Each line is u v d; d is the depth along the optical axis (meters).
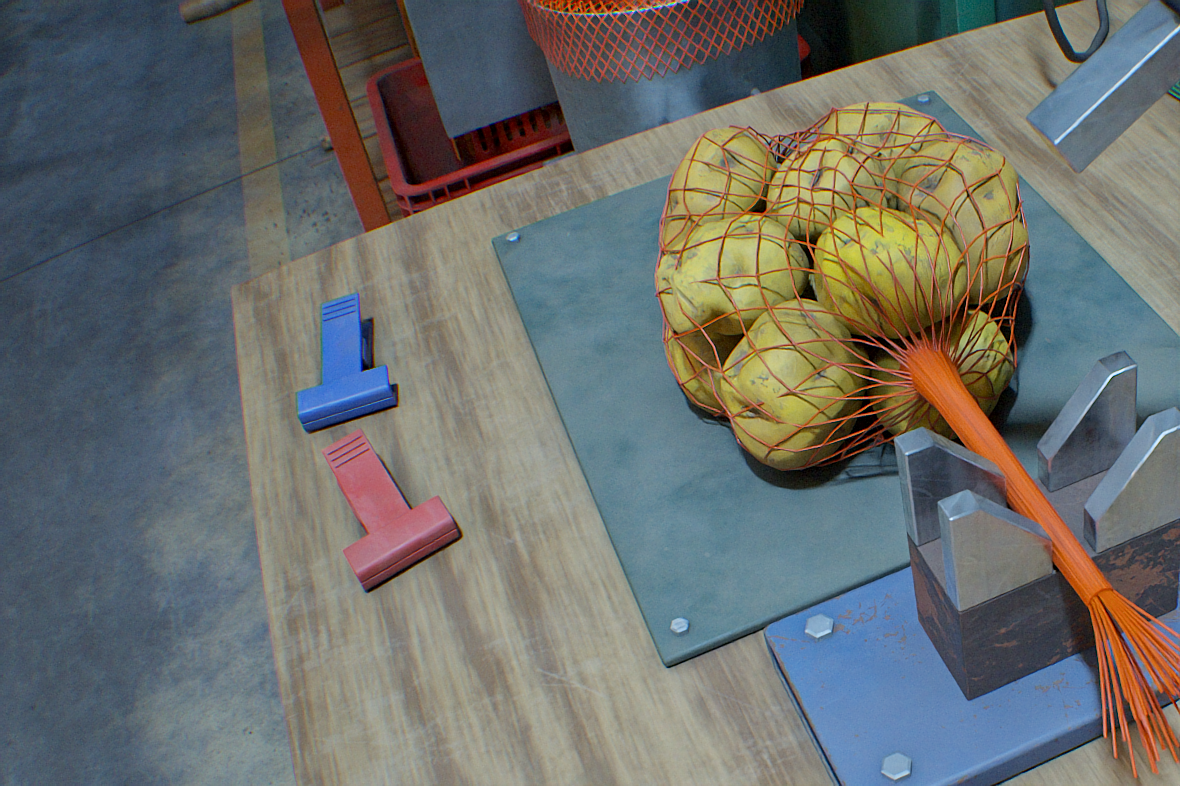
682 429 0.641
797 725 0.533
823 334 0.568
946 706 0.514
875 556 0.579
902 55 0.878
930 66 0.865
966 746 0.501
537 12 1.060
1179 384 0.636
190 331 2.241
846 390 0.576
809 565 0.579
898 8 1.561
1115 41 0.384
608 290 0.720
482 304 0.733
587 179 0.808
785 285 0.582
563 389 0.668
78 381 2.183
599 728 0.538
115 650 1.750
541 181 0.813
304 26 1.627
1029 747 0.500
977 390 0.597
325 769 0.533
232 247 2.410
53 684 1.716
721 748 0.528
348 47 2.488
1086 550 0.492
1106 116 0.382
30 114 2.994
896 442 0.471
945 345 0.597
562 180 0.811
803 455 0.583
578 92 1.095
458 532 0.609
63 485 1.998
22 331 2.318
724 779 0.518
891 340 0.604
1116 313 0.673
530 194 0.804
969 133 0.795
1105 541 0.487
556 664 0.561
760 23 1.079
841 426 0.597
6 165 2.818
